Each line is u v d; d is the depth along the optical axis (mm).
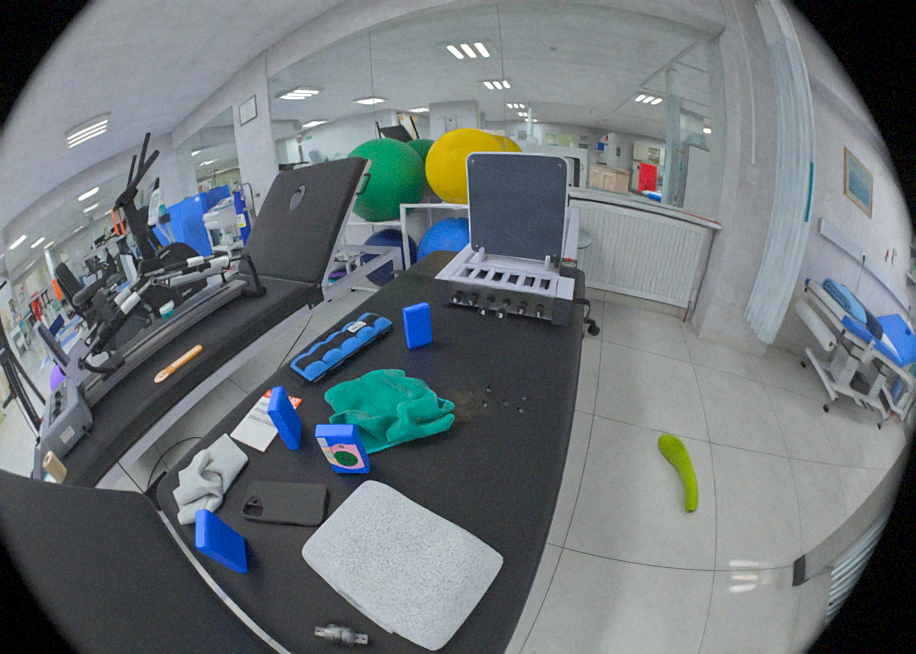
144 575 172
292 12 1207
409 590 264
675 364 1354
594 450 1007
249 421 540
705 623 330
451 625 236
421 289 1018
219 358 809
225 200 2849
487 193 831
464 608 256
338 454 418
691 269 1478
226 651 146
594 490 868
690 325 1661
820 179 569
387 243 1983
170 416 646
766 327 950
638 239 1566
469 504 404
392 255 1638
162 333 788
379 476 452
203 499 363
